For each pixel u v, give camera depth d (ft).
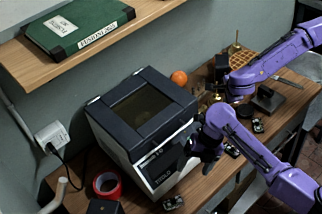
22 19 2.799
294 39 3.040
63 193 0.945
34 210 3.091
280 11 6.024
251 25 5.555
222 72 4.281
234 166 3.767
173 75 4.589
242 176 4.109
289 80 4.617
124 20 2.766
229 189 4.012
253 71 3.123
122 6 2.818
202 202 3.520
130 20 2.812
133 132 3.264
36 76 2.432
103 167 3.934
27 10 2.788
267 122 4.151
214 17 4.702
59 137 3.613
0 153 3.363
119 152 3.418
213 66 4.848
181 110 3.404
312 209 2.078
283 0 5.881
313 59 5.956
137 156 3.267
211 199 3.725
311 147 7.187
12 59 2.607
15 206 2.138
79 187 3.781
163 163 3.448
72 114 3.774
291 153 5.650
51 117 3.582
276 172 2.232
